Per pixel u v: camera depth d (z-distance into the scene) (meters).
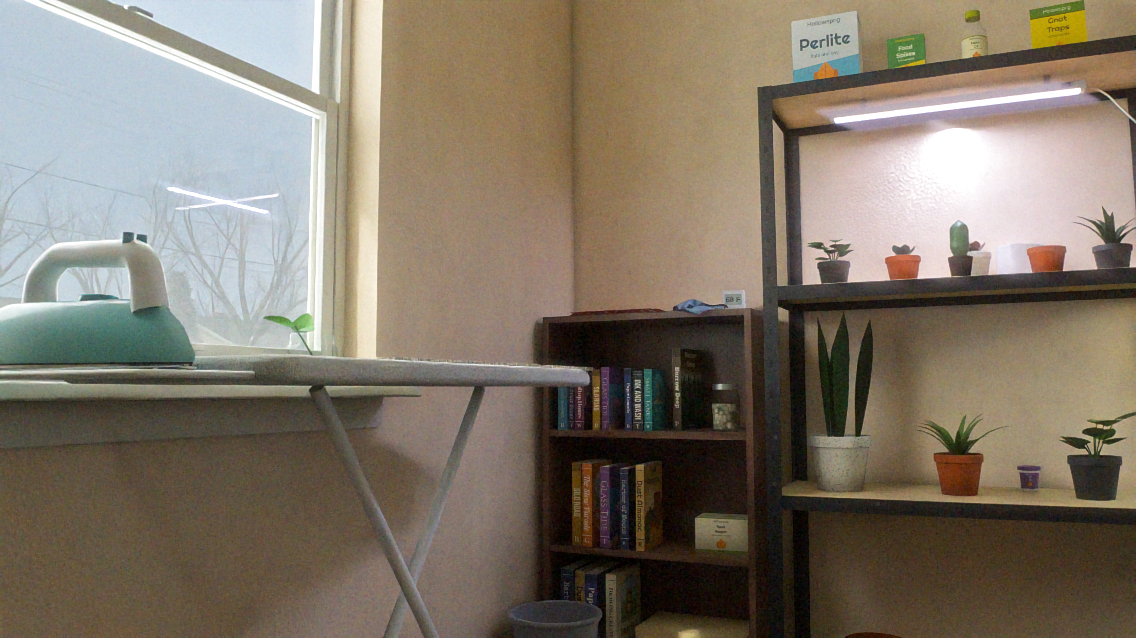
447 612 2.006
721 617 2.427
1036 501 1.869
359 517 1.735
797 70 2.251
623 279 2.657
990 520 2.169
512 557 2.298
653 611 2.515
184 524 1.345
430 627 1.344
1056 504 1.815
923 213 2.295
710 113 2.575
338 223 1.841
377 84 1.858
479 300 2.197
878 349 2.319
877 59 2.376
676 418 2.366
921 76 1.981
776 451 2.059
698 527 2.277
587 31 2.775
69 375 0.821
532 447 2.428
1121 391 2.064
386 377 1.031
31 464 1.123
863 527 2.301
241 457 1.459
